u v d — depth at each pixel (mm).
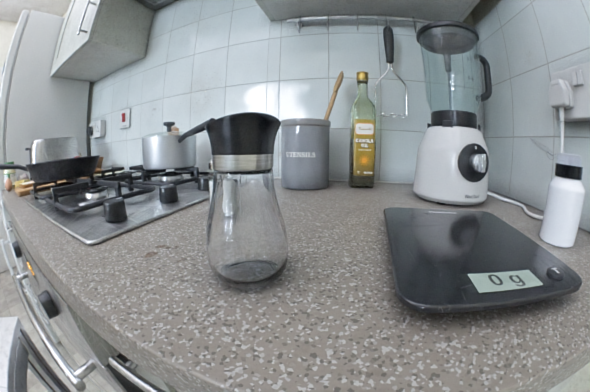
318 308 133
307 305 136
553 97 206
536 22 224
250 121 133
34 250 130
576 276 79
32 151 437
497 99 457
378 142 625
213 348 92
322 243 236
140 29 656
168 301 123
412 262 154
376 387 71
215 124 132
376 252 212
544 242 178
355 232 266
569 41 154
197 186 514
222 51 668
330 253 213
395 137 613
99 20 443
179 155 525
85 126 842
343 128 638
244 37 647
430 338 96
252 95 673
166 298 126
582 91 147
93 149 888
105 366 139
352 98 619
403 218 259
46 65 486
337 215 334
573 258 123
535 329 72
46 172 283
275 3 517
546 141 284
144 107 767
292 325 117
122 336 84
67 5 831
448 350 84
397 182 627
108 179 369
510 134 415
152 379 168
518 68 339
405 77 579
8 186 315
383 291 148
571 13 117
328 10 558
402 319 117
